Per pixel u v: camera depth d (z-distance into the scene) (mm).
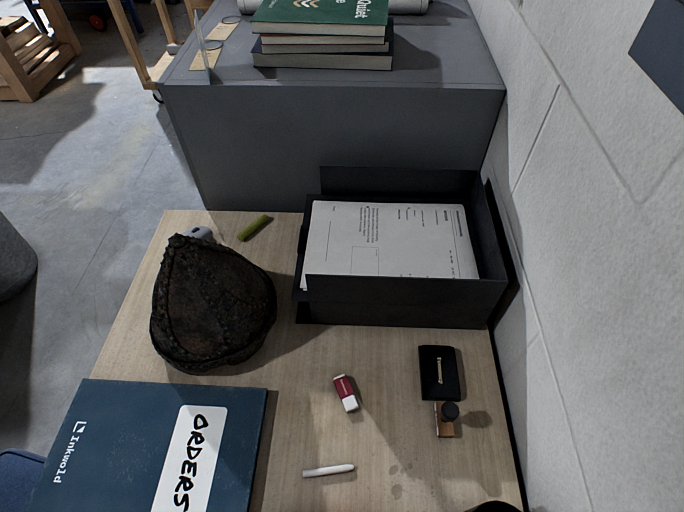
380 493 532
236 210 922
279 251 802
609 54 383
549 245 500
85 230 1850
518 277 595
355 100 689
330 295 620
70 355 1449
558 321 472
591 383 400
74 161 2184
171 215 870
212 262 570
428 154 772
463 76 688
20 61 2668
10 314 1562
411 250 698
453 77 686
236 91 686
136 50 2270
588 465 398
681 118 293
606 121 387
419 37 791
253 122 733
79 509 506
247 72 705
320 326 694
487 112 695
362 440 575
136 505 510
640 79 339
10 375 1400
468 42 776
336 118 719
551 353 486
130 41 2205
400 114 707
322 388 624
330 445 571
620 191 364
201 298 563
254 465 553
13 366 1422
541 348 513
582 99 431
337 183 767
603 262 387
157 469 537
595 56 407
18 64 2462
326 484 539
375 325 690
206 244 572
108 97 2618
